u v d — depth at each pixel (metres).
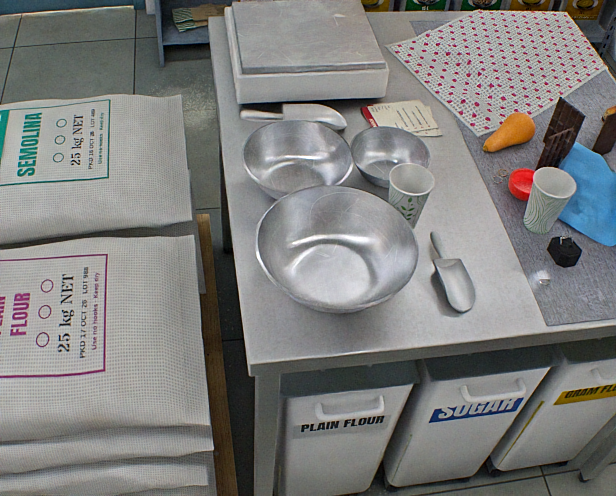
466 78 1.609
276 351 1.115
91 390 1.233
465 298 1.201
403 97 1.553
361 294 1.193
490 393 1.427
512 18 1.805
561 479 1.900
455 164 1.422
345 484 1.707
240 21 1.524
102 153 1.609
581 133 1.515
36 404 1.213
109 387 1.242
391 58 1.648
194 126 2.748
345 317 1.165
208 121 2.772
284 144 1.385
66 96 2.830
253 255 1.237
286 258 1.223
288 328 1.144
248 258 1.232
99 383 1.240
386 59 1.644
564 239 1.273
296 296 1.079
